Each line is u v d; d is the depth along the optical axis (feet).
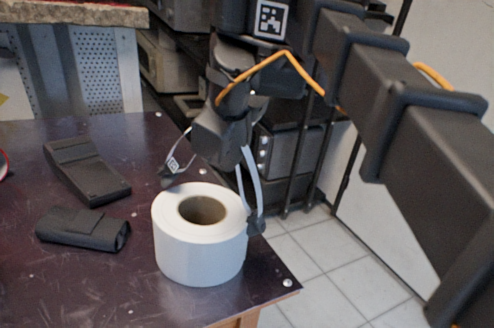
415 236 0.553
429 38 4.425
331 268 5.908
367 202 6.076
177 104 8.037
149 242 2.165
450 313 0.445
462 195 0.456
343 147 6.298
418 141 0.546
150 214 2.331
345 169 6.234
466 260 0.409
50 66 2.827
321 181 7.040
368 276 5.962
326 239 6.387
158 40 8.201
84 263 1.962
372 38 0.798
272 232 6.212
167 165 1.827
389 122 0.598
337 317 5.234
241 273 2.149
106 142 2.773
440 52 4.372
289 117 5.248
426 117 0.553
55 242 2.018
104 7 2.588
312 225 6.576
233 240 1.869
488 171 0.466
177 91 8.418
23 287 1.787
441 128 0.535
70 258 1.965
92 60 2.860
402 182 0.587
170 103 8.081
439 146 0.502
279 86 1.268
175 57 7.894
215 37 1.231
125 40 2.890
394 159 0.611
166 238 1.800
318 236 6.398
